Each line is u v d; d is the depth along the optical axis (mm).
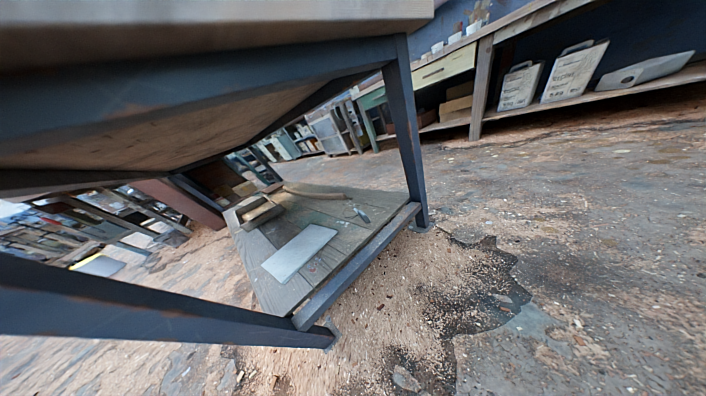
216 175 2681
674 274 370
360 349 442
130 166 516
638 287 372
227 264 1060
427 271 561
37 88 109
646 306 345
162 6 110
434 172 1174
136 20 105
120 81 129
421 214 668
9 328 128
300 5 159
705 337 293
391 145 2262
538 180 761
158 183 1265
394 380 377
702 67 768
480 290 470
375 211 636
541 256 491
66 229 2853
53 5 88
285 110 611
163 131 321
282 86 216
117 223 1506
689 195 496
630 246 440
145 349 697
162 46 129
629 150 729
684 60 778
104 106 127
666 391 265
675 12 906
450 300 474
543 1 752
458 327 418
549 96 1052
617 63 1110
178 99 151
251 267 598
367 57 269
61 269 157
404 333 440
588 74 913
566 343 339
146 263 1581
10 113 106
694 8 875
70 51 106
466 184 923
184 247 1553
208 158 1287
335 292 418
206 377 520
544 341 351
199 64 153
